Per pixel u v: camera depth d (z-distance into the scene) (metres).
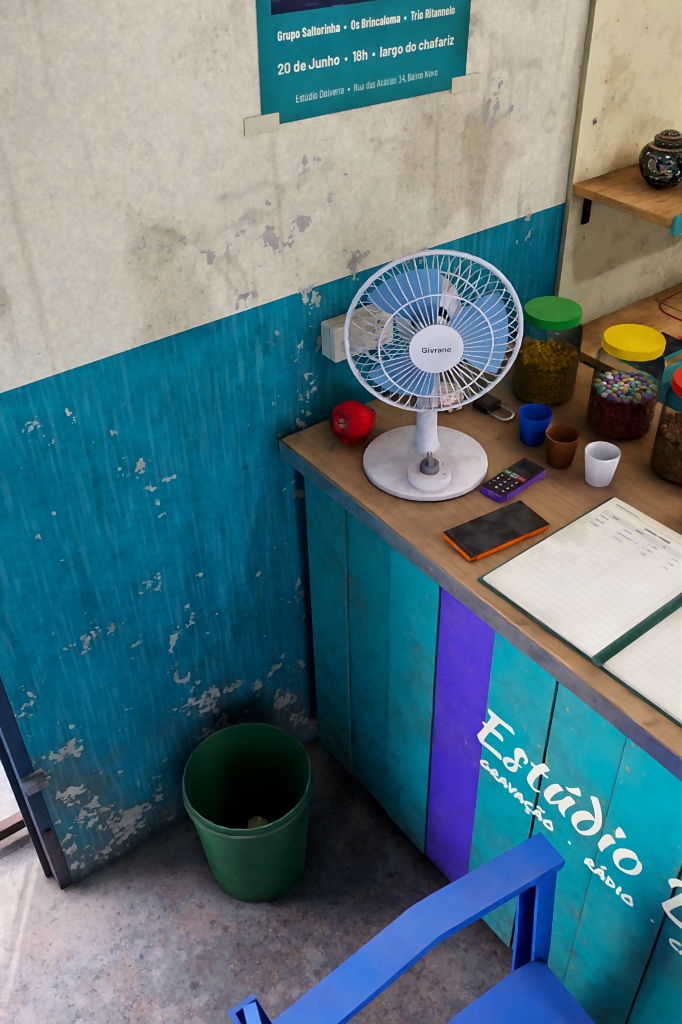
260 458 1.728
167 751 1.982
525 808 1.549
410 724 1.776
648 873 1.339
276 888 1.942
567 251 1.940
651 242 2.099
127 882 2.011
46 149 1.229
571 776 1.410
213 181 1.396
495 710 1.506
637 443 1.661
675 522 1.489
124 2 1.197
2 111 1.174
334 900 1.968
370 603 1.726
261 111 1.385
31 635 1.611
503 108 1.664
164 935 1.918
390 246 1.665
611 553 1.421
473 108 1.624
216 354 1.554
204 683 1.946
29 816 1.899
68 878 1.994
